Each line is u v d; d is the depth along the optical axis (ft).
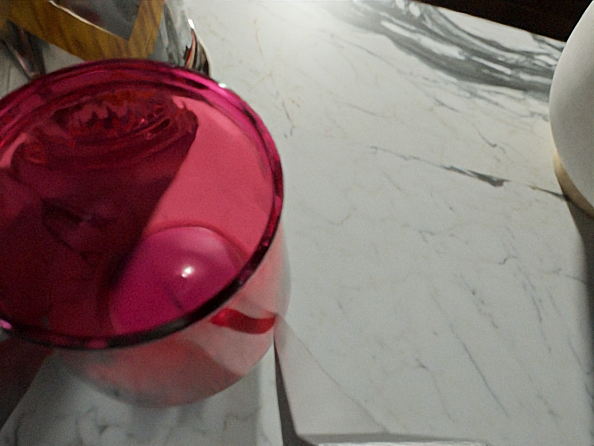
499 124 0.749
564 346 0.577
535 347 0.570
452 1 1.990
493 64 0.821
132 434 0.453
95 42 0.430
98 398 0.463
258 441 0.469
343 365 0.521
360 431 0.217
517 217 0.663
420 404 0.514
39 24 0.389
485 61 0.821
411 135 0.705
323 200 0.622
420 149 0.694
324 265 0.576
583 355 0.576
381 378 0.521
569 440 0.521
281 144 0.655
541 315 0.593
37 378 0.462
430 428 0.503
